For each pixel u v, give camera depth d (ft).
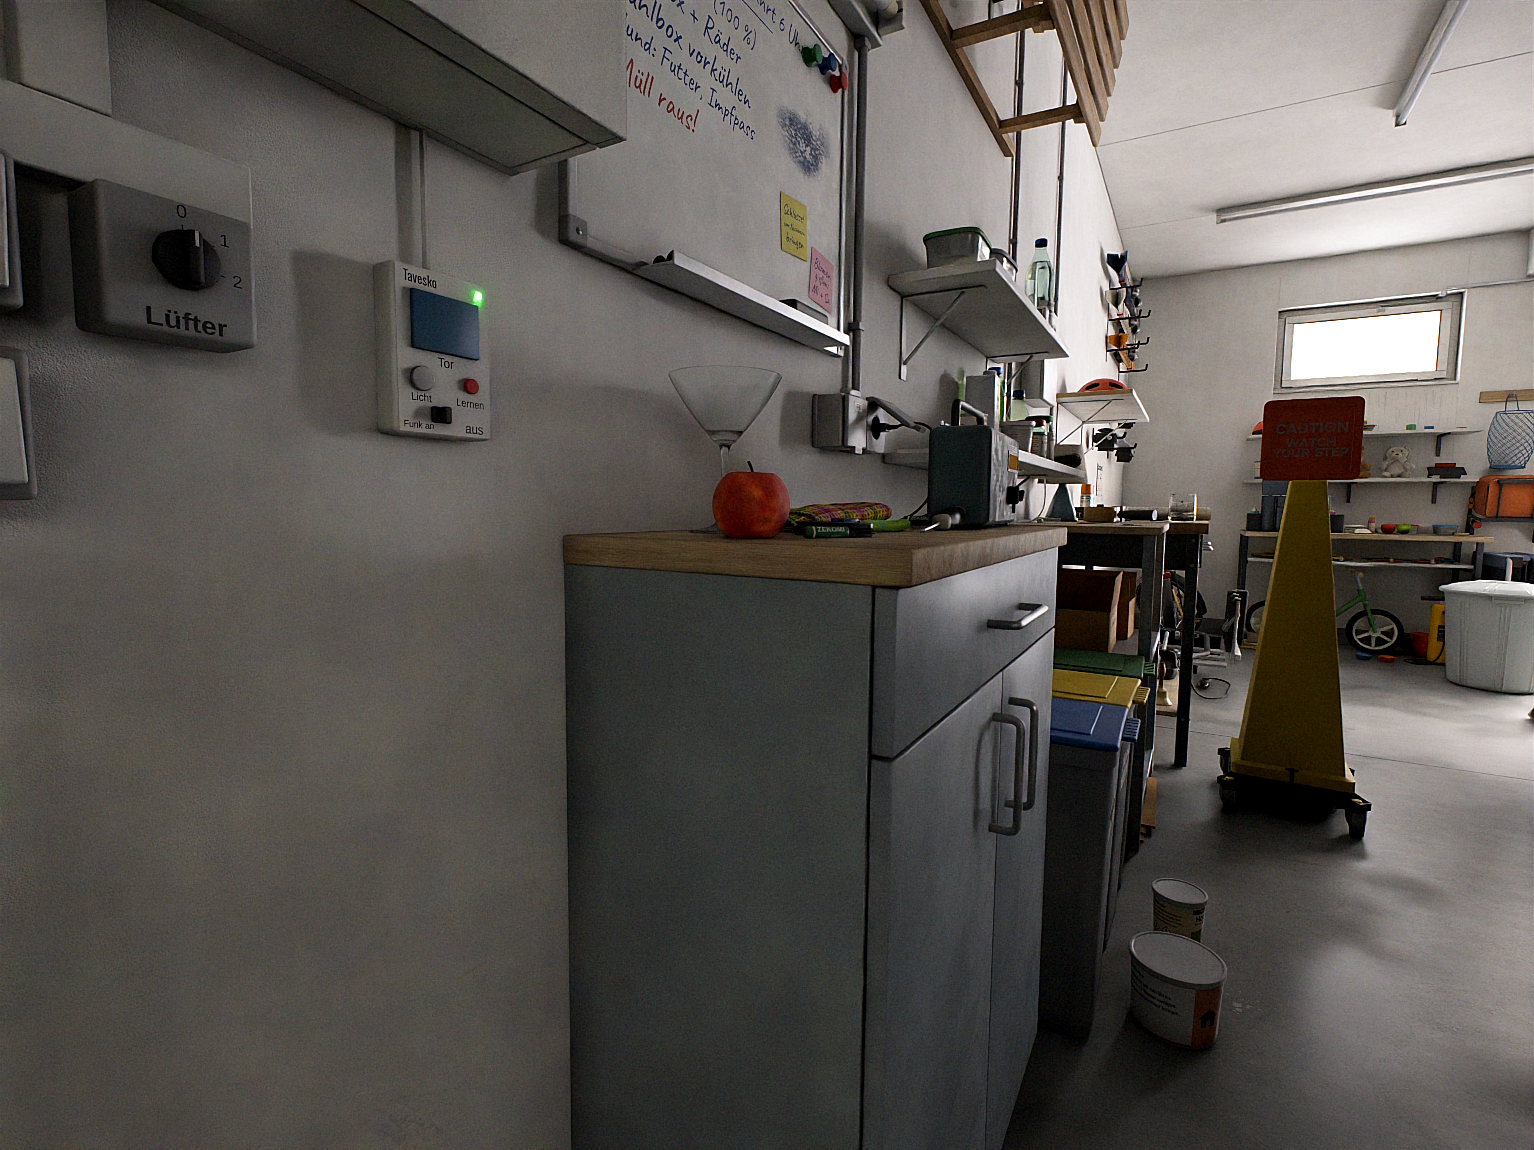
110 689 1.345
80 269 1.243
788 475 3.524
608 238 2.346
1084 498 11.186
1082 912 4.196
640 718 2.168
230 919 1.535
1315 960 5.068
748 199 3.039
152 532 1.387
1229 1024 4.430
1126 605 7.789
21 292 1.127
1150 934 4.634
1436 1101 3.868
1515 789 8.226
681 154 2.644
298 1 1.335
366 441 1.734
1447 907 5.763
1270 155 11.875
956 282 4.395
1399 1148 3.581
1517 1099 3.887
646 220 2.499
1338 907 5.746
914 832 1.947
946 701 2.145
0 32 1.182
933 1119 2.254
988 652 2.564
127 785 1.374
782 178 3.268
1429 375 15.992
